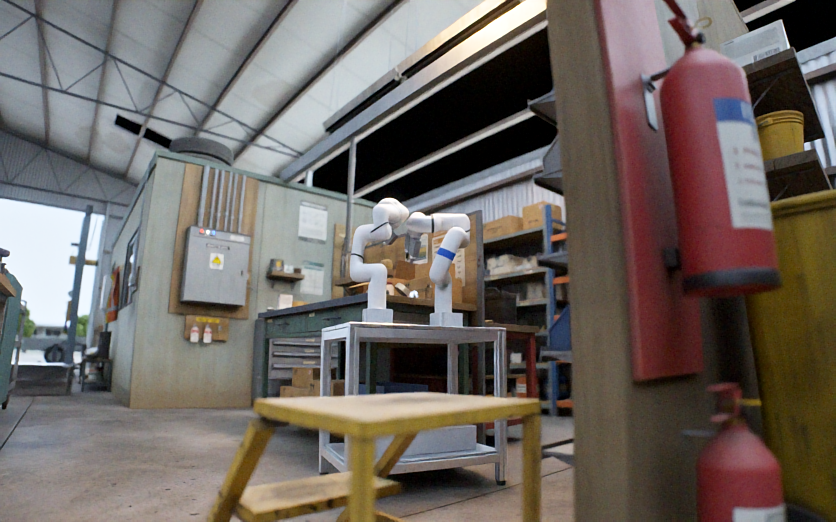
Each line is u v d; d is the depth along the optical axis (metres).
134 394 3.924
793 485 0.897
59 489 1.532
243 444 0.824
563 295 4.627
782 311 0.948
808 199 0.912
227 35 7.036
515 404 0.834
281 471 2.035
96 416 3.316
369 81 7.688
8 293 2.199
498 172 5.819
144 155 11.556
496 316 3.028
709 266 0.777
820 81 3.233
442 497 1.700
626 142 0.859
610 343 0.782
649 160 0.929
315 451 2.531
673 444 0.873
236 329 4.669
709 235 0.782
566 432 3.205
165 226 4.326
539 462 0.868
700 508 0.742
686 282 0.826
